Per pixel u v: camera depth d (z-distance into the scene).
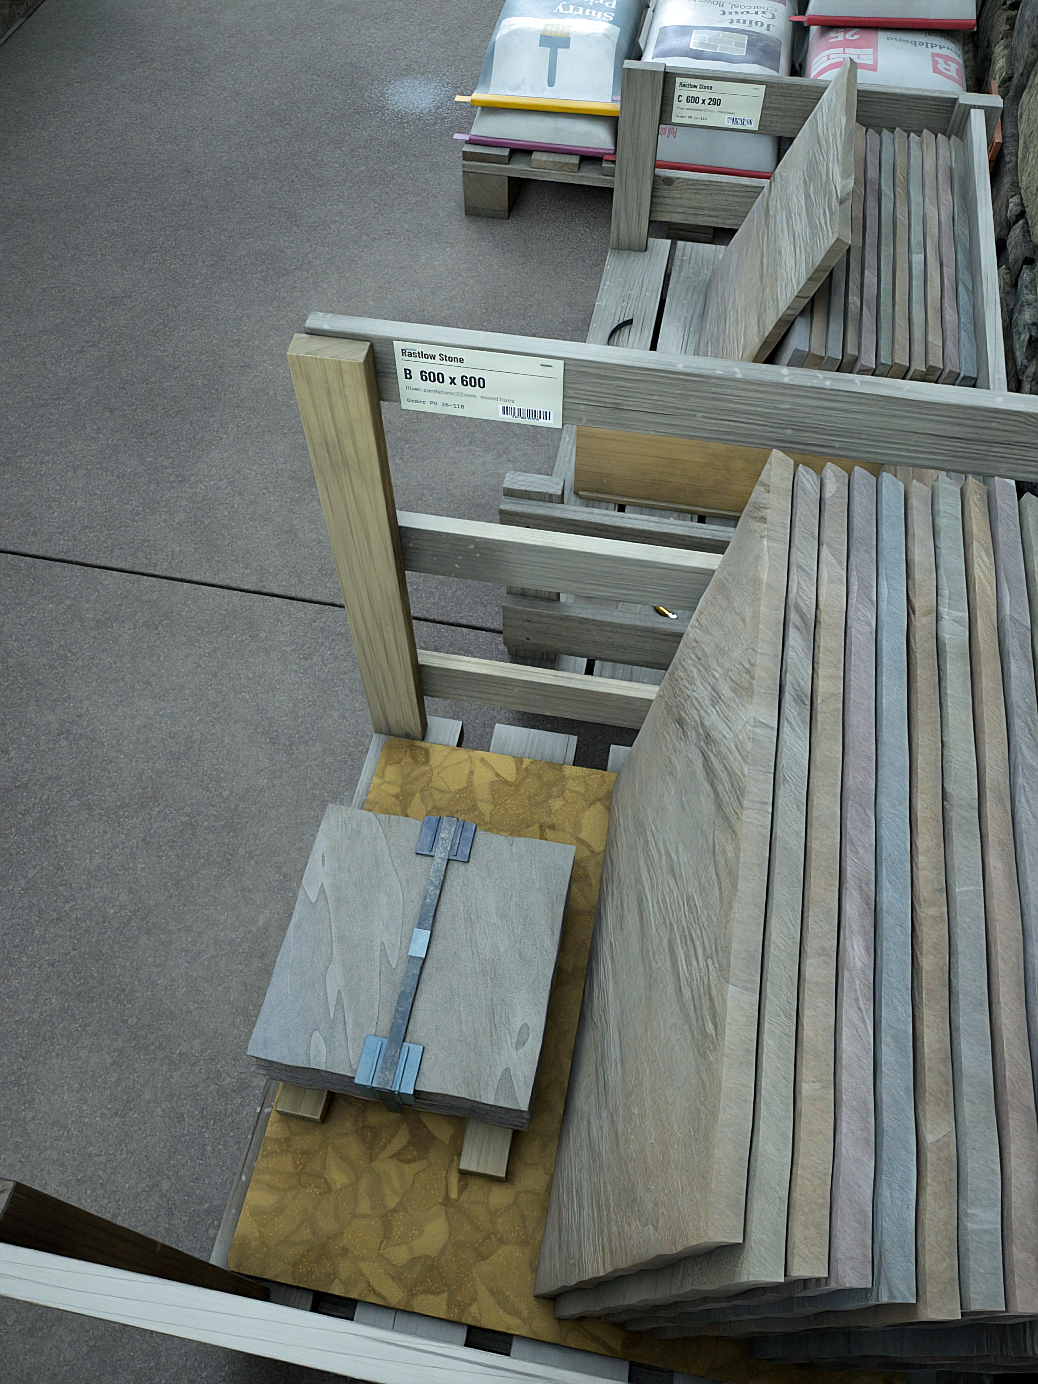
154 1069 1.330
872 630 0.777
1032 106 1.860
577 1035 1.184
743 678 0.781
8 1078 1.325
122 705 1.634
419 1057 1.052
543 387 0.926
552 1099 1.161
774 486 0.853
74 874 1.478
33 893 1.463
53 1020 1.365
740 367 0.886
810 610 0.786
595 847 1.328
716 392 0.896
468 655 1.681
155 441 1.958
